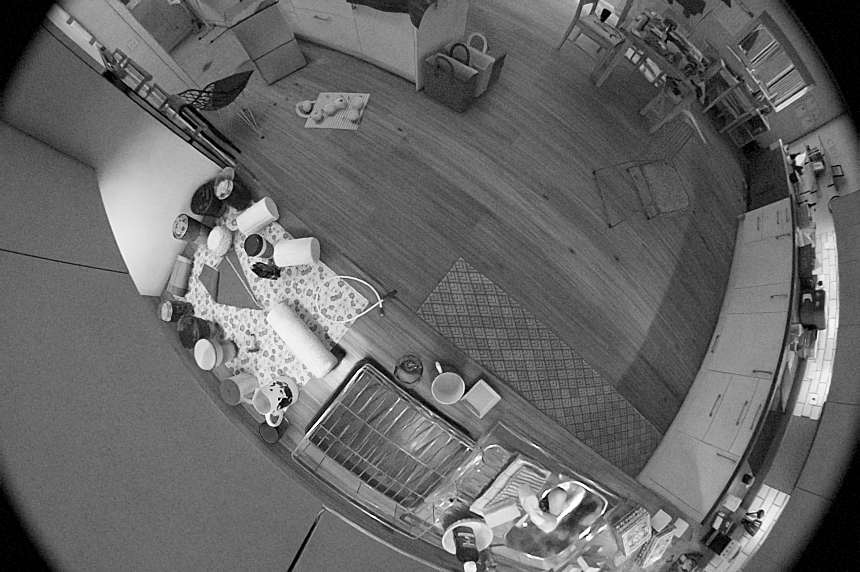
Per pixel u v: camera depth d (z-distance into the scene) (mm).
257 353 745
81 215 206
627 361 1615
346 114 1777
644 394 1590
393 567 205
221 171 723
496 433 725
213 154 661
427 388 736
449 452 715
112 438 105
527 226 1698
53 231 131
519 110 1777
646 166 1257
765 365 852
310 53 1860
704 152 1770
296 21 1547
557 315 1650
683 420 1411
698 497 829
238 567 107
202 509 132
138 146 396
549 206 1709
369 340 748
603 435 1568
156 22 1343
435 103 1783
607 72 1588
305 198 1728
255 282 761
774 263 1020
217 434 222
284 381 700
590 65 1838
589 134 1761
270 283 763
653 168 1263
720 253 1674
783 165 976
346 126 1767
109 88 214
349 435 719
